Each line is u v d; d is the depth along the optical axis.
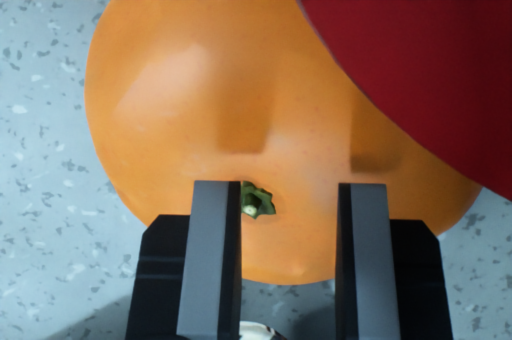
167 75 0.216
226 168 0.219
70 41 0.263
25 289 0.299
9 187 0.284
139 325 0.179
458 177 0.219
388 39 0.054
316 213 0.220
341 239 0.186
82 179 0.281
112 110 0.224
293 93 0.208
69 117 0.273
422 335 0.174
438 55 0.055
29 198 0.285
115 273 0.294
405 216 0.219
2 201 0.286
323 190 0.216
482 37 0.054
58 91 0.270
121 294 0.298
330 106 0.208
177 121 0.216
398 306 0.179
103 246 0.291
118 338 0.305
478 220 0.278
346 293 0.176
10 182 0.283
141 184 0.226
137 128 0.221
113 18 0.230
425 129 0.057
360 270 0.180
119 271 0.294
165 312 0.181
